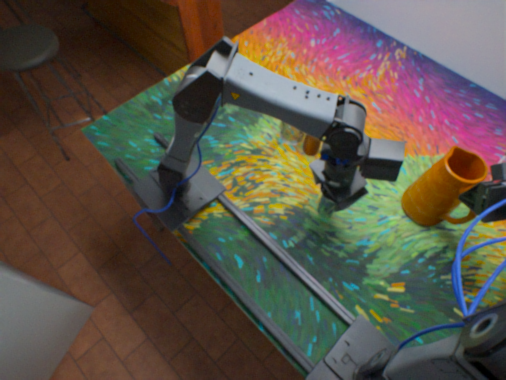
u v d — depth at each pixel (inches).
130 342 56.26
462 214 33.30
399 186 34.86
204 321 57.91
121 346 55.96
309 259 31.07
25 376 47.71
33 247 64.40
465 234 18.31
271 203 33.89
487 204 22.61
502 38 37.00
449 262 30.91
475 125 38.86
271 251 31.34
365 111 19.36
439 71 43.25
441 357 15.59
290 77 42.65
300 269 29.79
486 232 32.36
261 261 30.98
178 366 54.52
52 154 75.05
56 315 49.30
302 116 18.28
